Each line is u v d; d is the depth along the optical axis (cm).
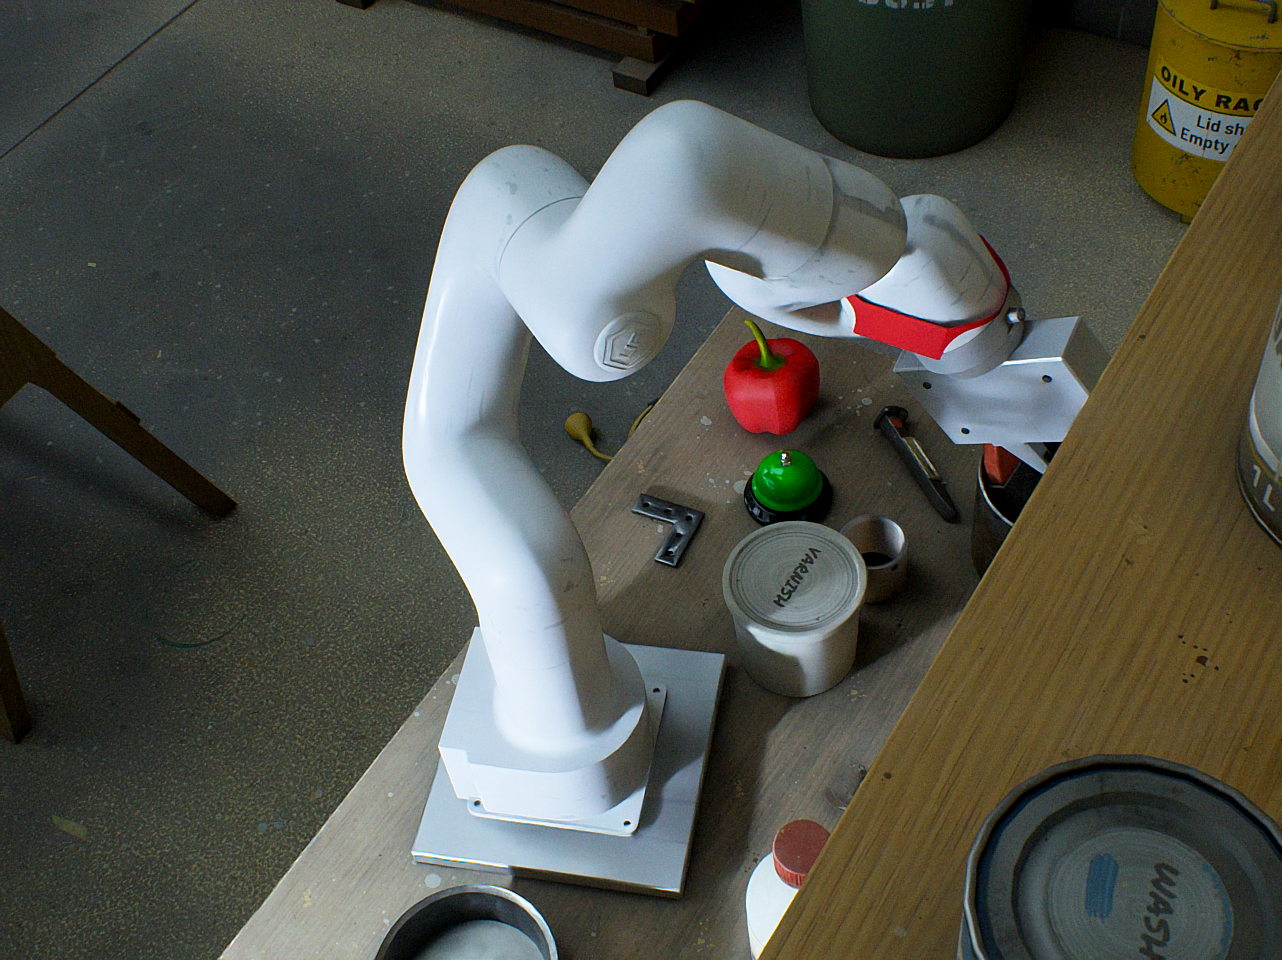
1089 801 42.7
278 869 215.1
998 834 42.5
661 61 314.1
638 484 139.4
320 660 236.2
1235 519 59.8
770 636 116.9
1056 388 104.4
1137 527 60.0
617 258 85.2
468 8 331.9
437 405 103.7
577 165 302.7
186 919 211.7
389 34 336.4
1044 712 55.5
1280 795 52.6
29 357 211.1
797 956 50.8
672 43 316.7
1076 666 56.5
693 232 85.1
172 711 233.1
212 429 268.5
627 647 126.8
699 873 115.6
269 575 247.4
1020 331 105.0
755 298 97.3
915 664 125.0
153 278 294.5
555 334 87.5
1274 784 52.9
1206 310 66.7
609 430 259.3
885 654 125.8
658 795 118.2
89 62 341.2
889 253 94.0
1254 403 58.7
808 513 133.9
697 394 145.5
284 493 257.8
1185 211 271.6
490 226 91.8
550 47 327.6
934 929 50.9
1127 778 42.8
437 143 311.3
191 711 232.7
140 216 306.4
